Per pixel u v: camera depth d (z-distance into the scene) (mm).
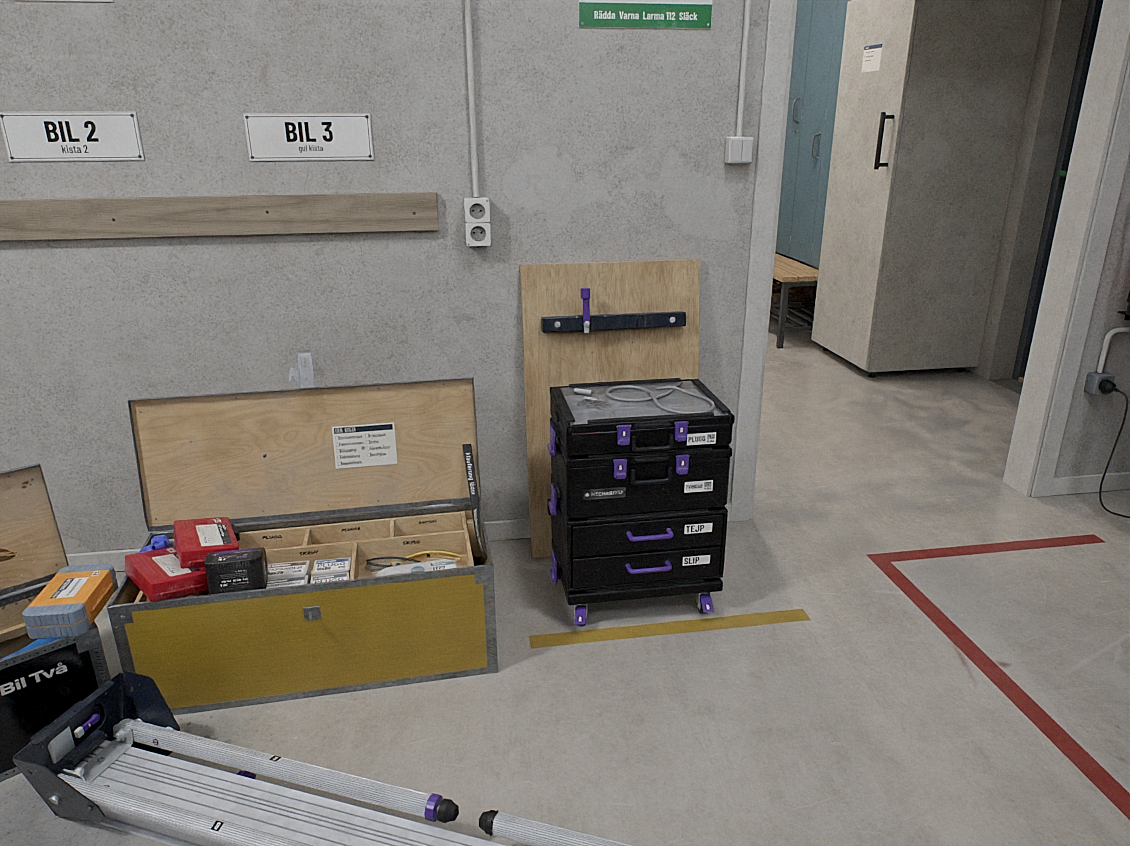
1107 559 2306
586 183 2102
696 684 1805
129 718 1585
